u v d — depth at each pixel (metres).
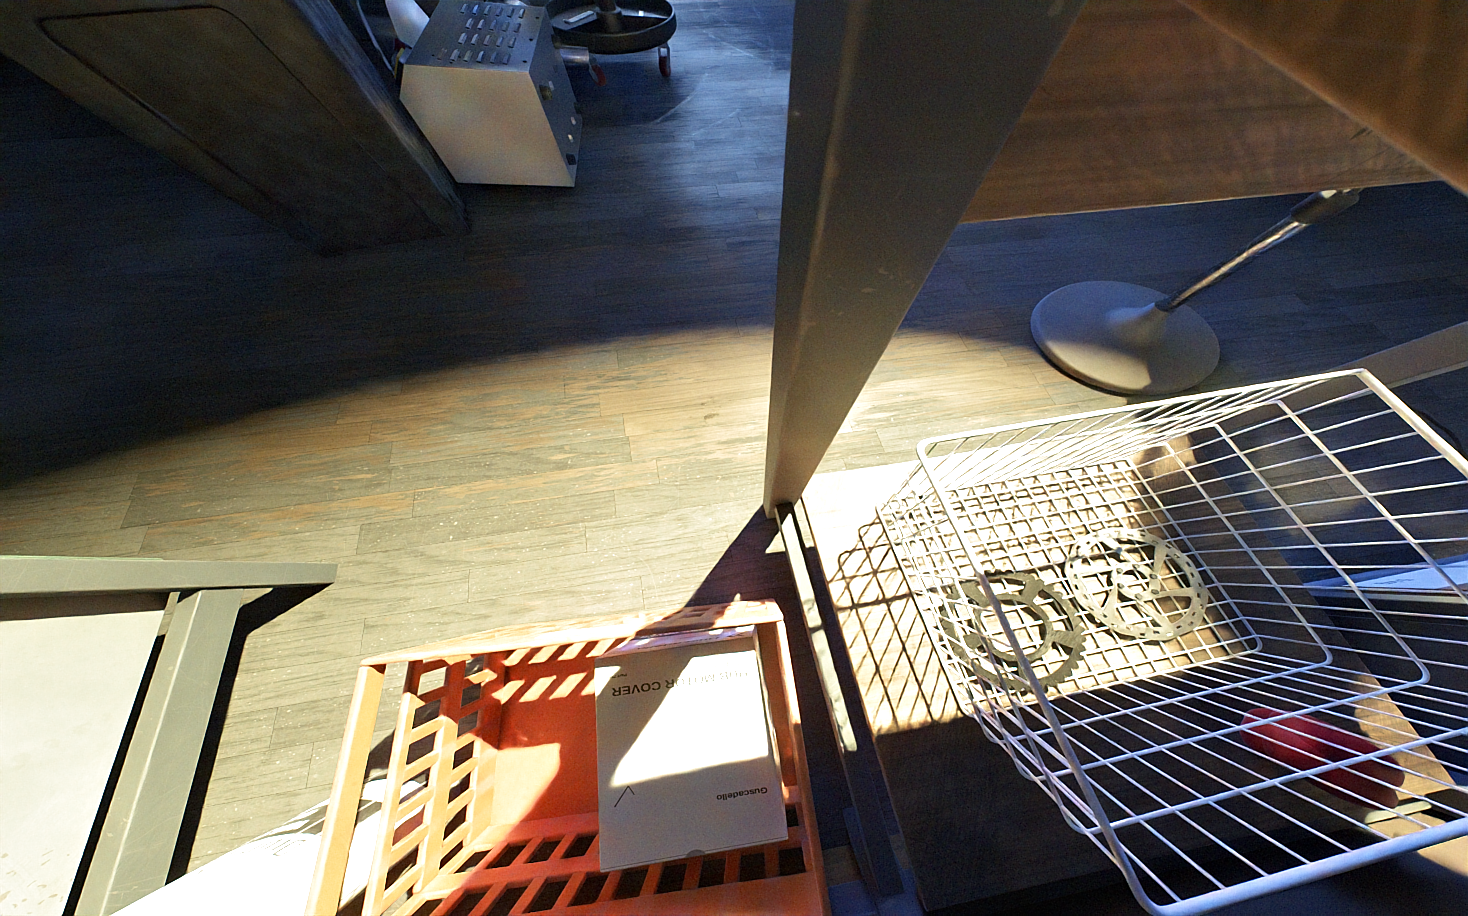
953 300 0.825
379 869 0.332
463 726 0.508
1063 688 0.392
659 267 0.847
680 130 1.054
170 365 0.722
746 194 0.952
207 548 0.592
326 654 0.538
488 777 0.467
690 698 0.381
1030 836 0.346
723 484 0.650
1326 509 0.653
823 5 0.064
